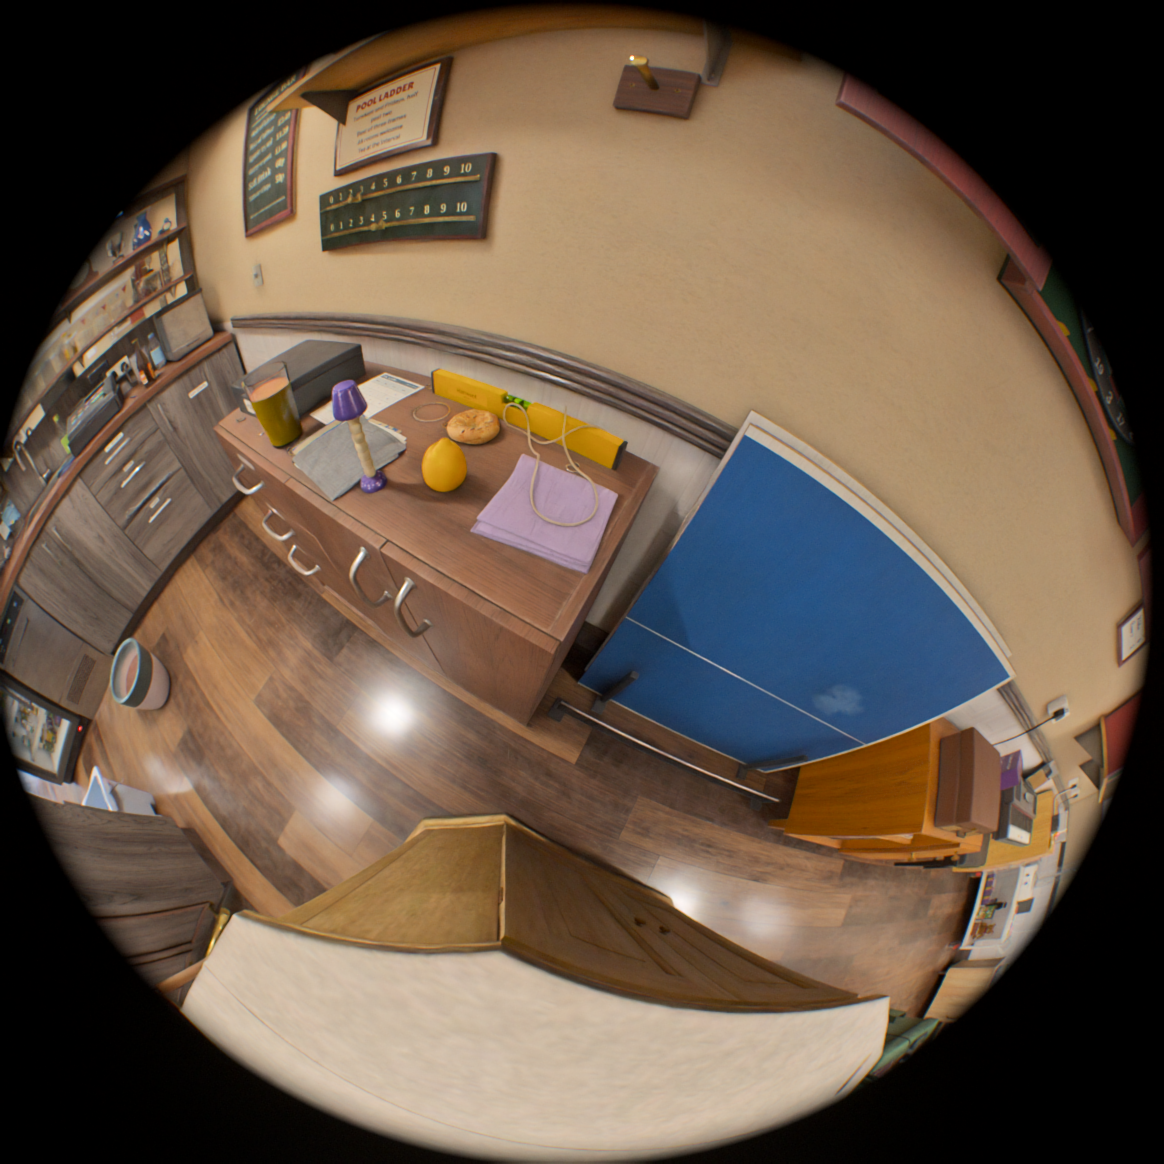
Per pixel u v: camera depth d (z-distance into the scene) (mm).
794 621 551
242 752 785
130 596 714
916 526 386
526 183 268
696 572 589
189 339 586
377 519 408
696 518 511
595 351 478
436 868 421
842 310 251
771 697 742
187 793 592
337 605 1180
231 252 399
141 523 705
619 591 953
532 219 321
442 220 331
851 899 777
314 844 713
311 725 927
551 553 416
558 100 127
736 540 502
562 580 410
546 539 423
